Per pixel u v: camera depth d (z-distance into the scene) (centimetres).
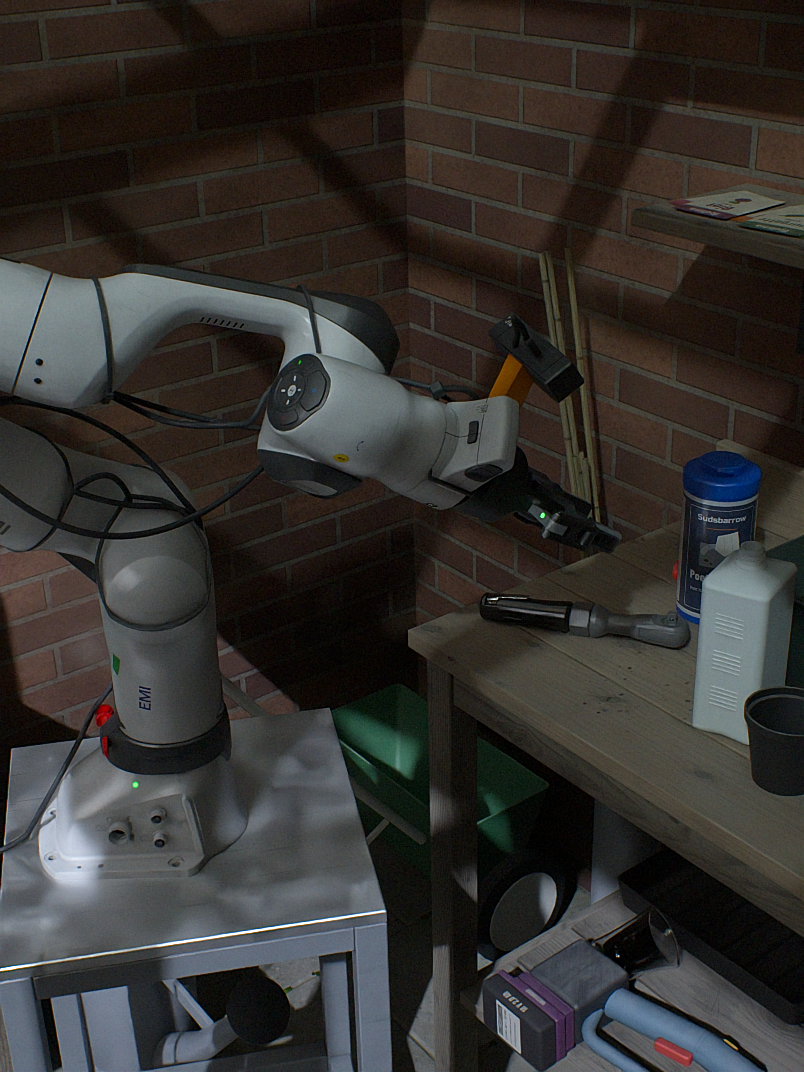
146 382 225.1
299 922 144.3
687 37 186.6
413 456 122.7
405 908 257.3
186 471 235.3
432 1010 235.2
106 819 150.5
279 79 221.3
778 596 146.2
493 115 220.4
